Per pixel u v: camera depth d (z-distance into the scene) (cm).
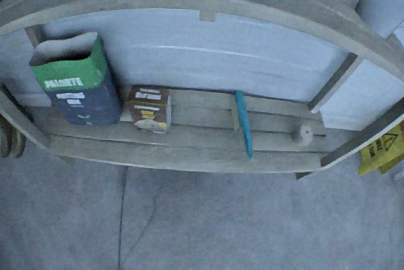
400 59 20.8
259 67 71.7
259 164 69.9
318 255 71.2
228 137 73.8
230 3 16.1
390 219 78.2
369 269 61.7
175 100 79.1
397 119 32.6
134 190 81.9
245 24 54.7
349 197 87.0
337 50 56.9
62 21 49.4
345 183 91.2
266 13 16.6
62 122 69.4
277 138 75.6
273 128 77.6
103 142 67.8
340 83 63.2
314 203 85.1
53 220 68.1
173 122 74.5
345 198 86.7
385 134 79.4
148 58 69.6
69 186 77.8
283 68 70.6
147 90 57.8
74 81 46.4
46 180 76.6
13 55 56.8
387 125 36.7
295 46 59.8
